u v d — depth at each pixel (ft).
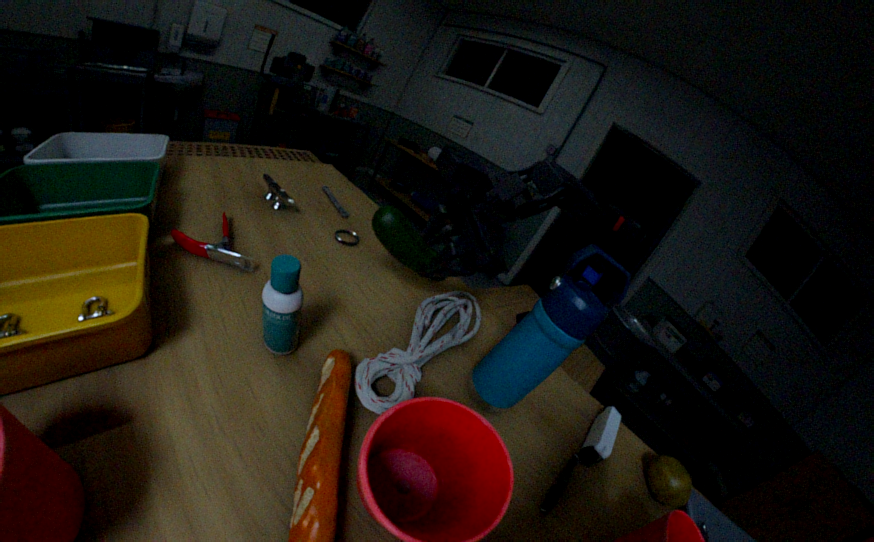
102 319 0.261
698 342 5.140
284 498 0.384
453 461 0.577
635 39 4.221
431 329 1.075
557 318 0.717
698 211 4.871
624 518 0.600
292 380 0.674
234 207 1.164
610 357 4.539
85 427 0.184
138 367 0.375
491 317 1.539
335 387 0.617
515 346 0.822
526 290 3.149
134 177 0.666
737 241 4.189
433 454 0.623
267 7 4.183
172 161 1.128
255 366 0.634
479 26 7.606
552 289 0.762
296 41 5.648
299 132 8.280
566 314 0.698
